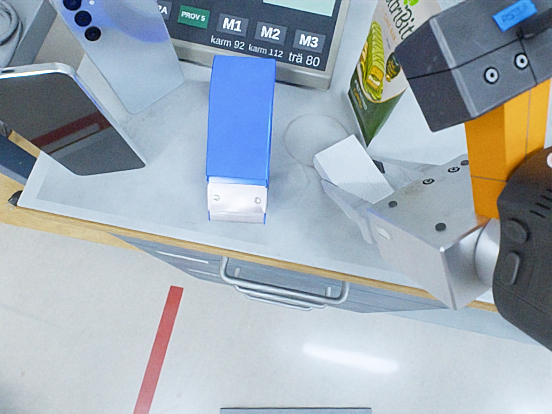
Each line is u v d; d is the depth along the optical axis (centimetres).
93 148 33.8
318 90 43.3
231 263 57.6
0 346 116.1
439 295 22.3
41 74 23.9
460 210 21.8
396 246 24.6
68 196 38.4
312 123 41.9
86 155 34.9
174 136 40.9
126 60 34.8
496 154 17.2
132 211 38.1
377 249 37.7
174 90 42.7
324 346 119.0
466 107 14.8
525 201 15.3
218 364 116.4
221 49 40.3
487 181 18.8
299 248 37.5
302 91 43.2
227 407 112.8
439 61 14.9
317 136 41.4
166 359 116.4
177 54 42.2
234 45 40.1
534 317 16.2
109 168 38.2
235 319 120.7
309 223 38.3
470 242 20.0
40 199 38.2
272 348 118.3
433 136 41.9
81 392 112.8
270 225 38.1
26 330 117.8
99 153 34.9
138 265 125.1
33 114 27.7
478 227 20.0
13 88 24.7
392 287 37.8
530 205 15.0
